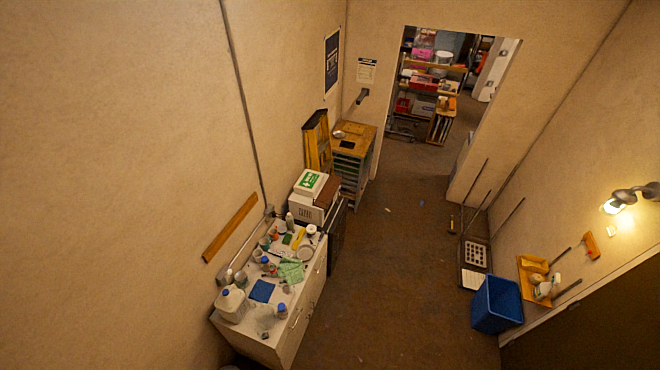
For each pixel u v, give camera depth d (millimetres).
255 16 1420
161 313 1341
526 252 2468
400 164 4426
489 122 2936
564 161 2275
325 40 2394
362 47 2889
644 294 1322
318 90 2558
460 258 3163
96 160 870
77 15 729
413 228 3464
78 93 777
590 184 1895
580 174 2028
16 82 653
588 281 1678
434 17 2491
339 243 2870
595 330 1538
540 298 1906
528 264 2150
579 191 1987
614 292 1485
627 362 1313
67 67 738
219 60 1261
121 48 853
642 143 1567
